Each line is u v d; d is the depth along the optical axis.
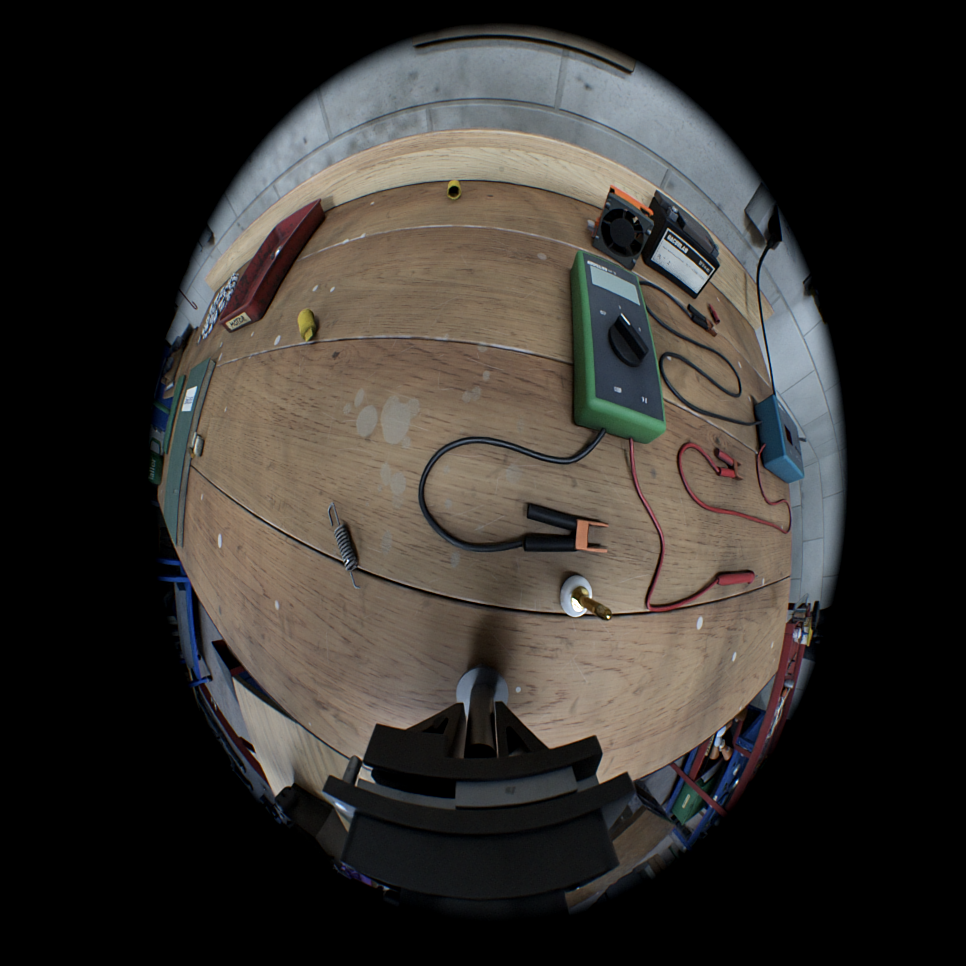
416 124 0.159
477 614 0.145
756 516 0.169
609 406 0.140
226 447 0.152
